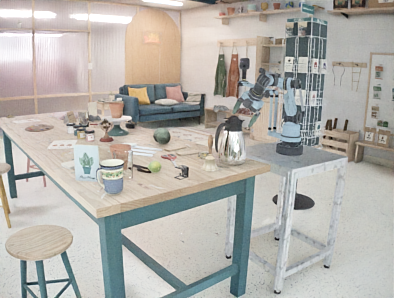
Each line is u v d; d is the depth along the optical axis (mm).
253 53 5952
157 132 2017
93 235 2442
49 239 1467
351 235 2486
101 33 10541
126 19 8750
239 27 6119
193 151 1840
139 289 1848
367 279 1917
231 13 6046
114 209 1140
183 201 1414
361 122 4572
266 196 3293
